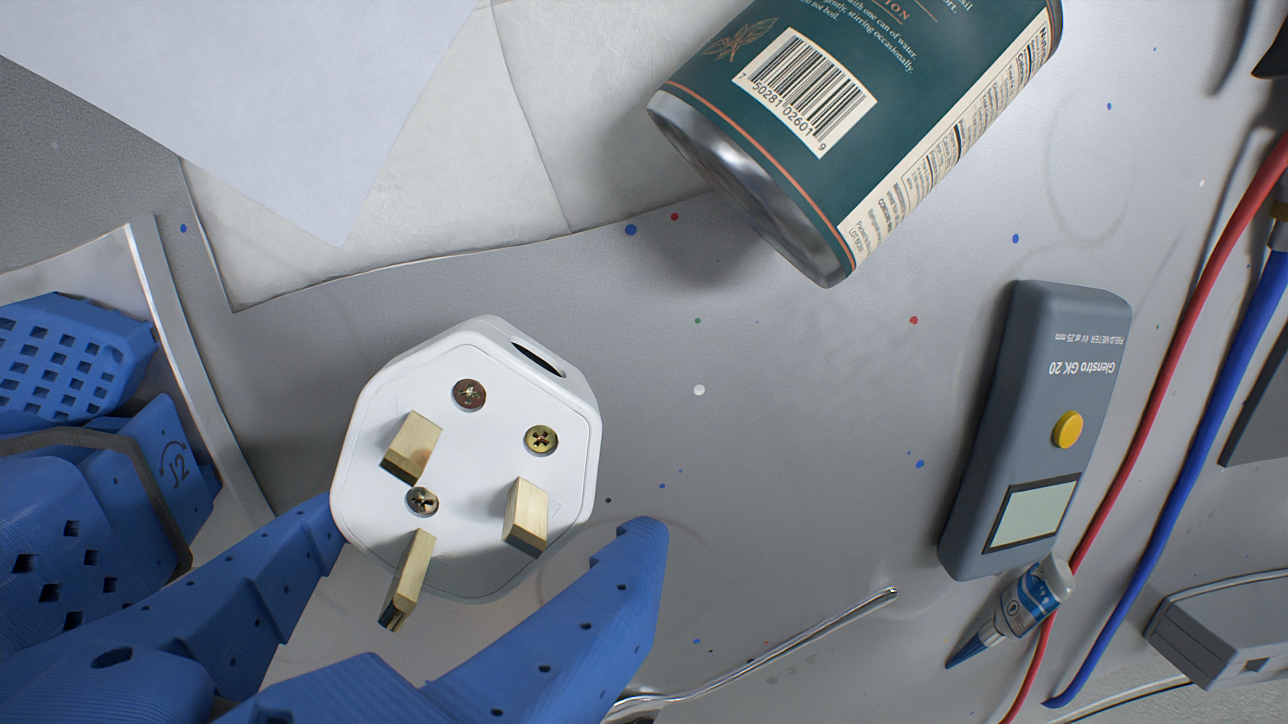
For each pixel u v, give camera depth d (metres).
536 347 0.118
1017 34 0.108
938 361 0.213
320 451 0.199
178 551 0.120
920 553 0.250
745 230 0.187
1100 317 0.186
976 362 0.216
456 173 0.171
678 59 0.166
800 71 0.113
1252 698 0.380
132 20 0.134
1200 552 0.315
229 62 0.145
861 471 0.227
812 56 0.112
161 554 0.116
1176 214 0.203
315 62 0.151
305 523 0.102
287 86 0.152
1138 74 0.176
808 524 0.234
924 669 0.292
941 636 0.281
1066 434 0.199
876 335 0.206
